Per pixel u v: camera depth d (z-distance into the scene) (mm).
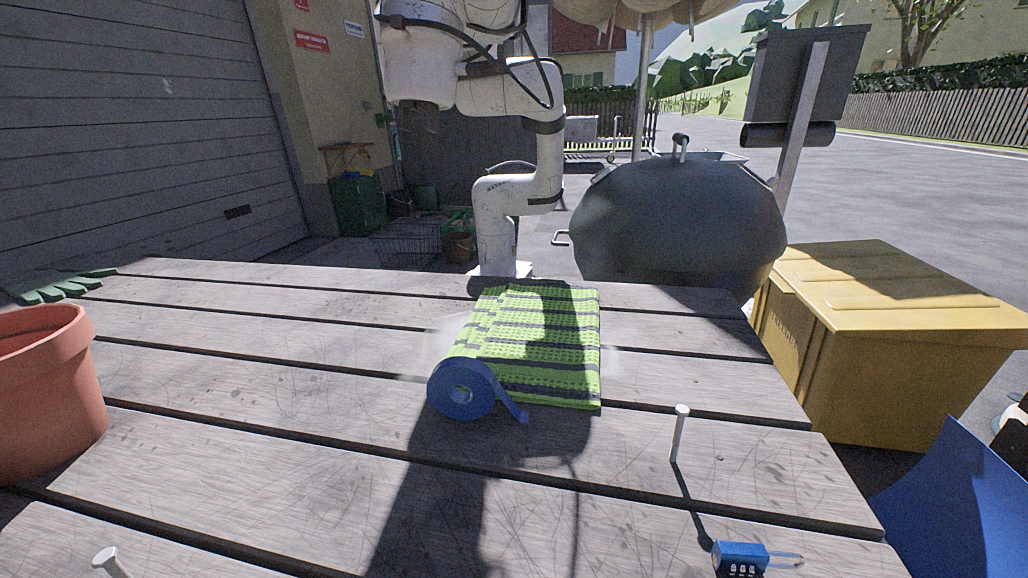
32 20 1715
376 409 387
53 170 1819
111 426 378
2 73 1638
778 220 736
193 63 2420
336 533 272
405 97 349
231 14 2643
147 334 545
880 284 1122
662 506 292
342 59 3346
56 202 1837
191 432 367
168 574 251
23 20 1687
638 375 417
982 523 748
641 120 1529
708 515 273
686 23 1456
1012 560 689
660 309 548
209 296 658
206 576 249
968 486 785
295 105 2974
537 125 588
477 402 356
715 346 460
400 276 701
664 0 1209
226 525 280
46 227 1807
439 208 4259
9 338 356
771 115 1655
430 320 549
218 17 2557
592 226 801
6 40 1642
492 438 346
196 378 446
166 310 614
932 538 825
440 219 3875
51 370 314
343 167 3450
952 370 958
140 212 2187
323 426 368
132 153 2131
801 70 1555
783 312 1311
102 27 1963
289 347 498
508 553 255
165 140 2291
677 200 704
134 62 2111
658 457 320
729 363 429
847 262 1280
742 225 685
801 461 309
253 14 2739
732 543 234
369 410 386
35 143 1753
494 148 3894
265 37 2793
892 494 928
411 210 4292
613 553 252
